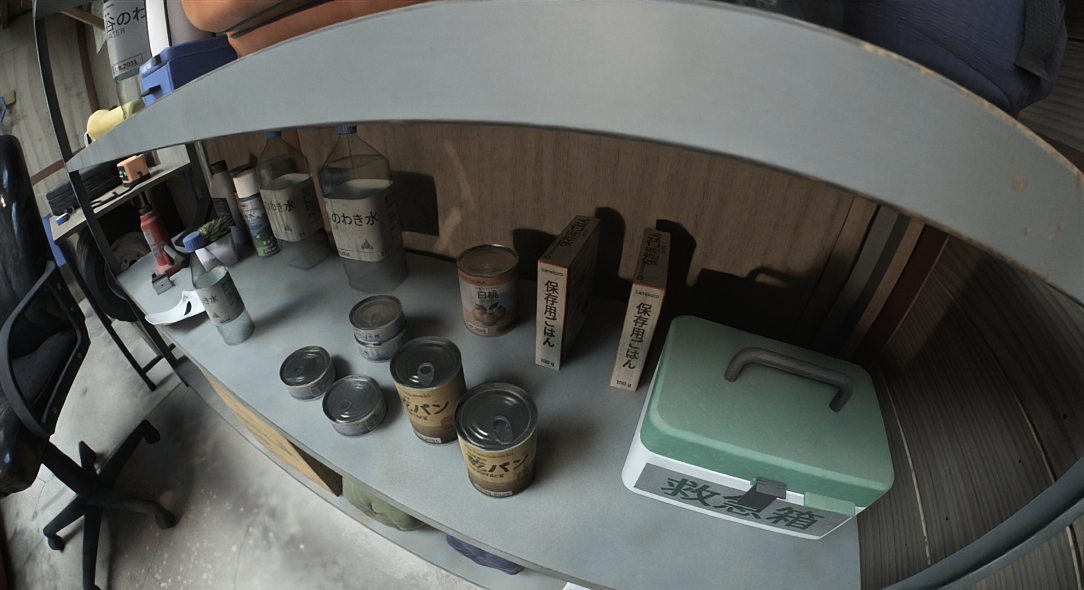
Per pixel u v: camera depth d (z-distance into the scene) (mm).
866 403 286
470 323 556
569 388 482
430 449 405
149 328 864
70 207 714
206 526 651
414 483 369
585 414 449
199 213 892
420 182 676
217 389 632
